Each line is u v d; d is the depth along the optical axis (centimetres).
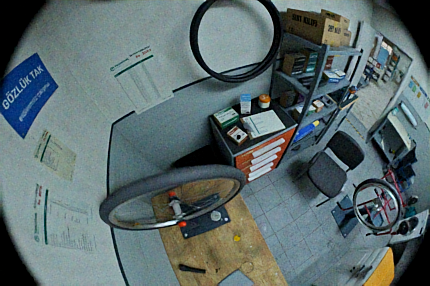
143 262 48.7
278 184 171.5
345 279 51.7
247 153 99.1
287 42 83.3
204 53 74.0
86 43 35.0
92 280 17.2
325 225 127.2
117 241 42.4
